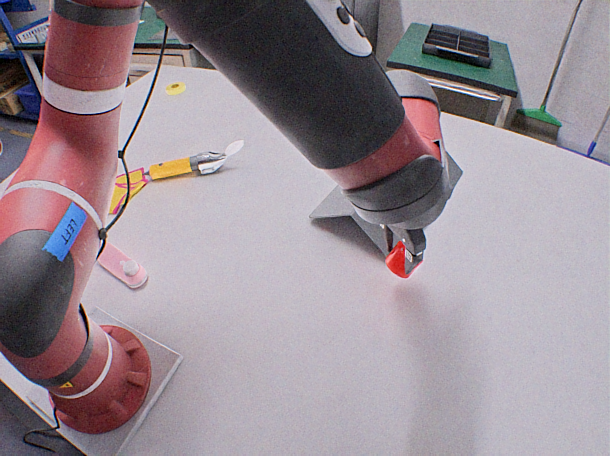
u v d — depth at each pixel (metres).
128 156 1.034
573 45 1.386
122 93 0.407
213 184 0.931
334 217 0.844
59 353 0.364
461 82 1.207
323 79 0.207
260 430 0.529
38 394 0.528
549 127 1.653
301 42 0.191
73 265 0.334
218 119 1.156
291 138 0.253
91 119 0.383
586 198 0.887
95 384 0.469
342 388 0.576
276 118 0.236
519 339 0.617
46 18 2.139
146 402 0.538
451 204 0.869
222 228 0.826
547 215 0.841
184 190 0.918
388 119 0.237
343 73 0.209
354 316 0.669
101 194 0.403
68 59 0.320
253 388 0.578
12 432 1.068
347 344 0.631
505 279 0.713
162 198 0.900
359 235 0.805
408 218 0.304
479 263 0.745
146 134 1.114
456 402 0.547
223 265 0.754
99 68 0.343
